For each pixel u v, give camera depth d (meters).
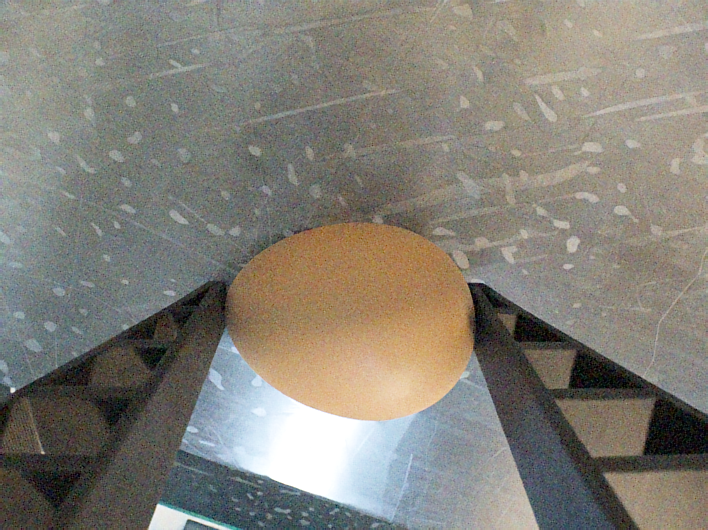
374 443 0.141
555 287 0.136
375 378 0.093
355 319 0.091
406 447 0.141
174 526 0.212
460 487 0.144
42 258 0.130
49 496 0.060
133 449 0.067
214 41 0.124
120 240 0.130
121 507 0.063
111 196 0.128
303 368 0.096
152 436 0.073
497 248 0.134
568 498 0.063
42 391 0.074
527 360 0.084
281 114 0.127
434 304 0.094
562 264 0.135
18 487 0.060
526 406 0.078
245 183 0.129
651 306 0.138
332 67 0.126
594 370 0.086
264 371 0.103
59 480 0.059
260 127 0.127
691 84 0.130
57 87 0.124
